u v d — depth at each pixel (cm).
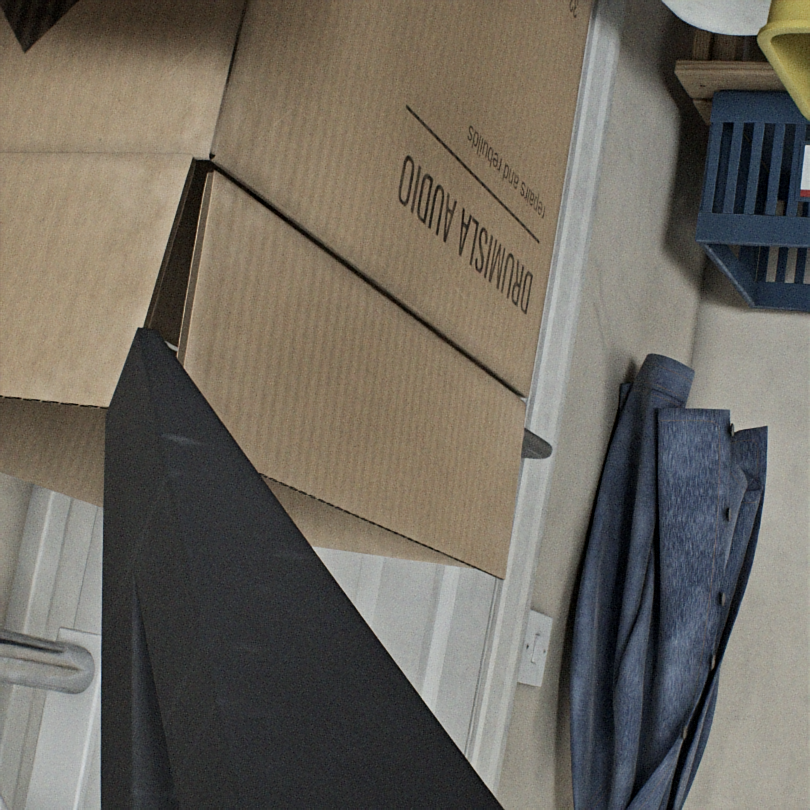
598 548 203.6
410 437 66.6
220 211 52.2
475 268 72.2
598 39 194.0
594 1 194.5
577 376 199.1
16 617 103.9
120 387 12.4
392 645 158.9
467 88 69.7
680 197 233.3
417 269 66.6
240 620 9.9
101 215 52.5
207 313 51.7
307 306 58.0
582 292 193.0
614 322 210.2
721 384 242.4
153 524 11.0
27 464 74.1
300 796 8.9
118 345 50.4
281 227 56.1
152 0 54.3
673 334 235.0
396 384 65.2
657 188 222.9
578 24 81.8
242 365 53.8
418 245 66.5
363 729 9.5
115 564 11.9
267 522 10.8
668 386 203.1
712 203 210.9
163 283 81.0
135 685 11.1
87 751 78.7
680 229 234.4
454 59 68.2
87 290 51.6
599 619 204.3
